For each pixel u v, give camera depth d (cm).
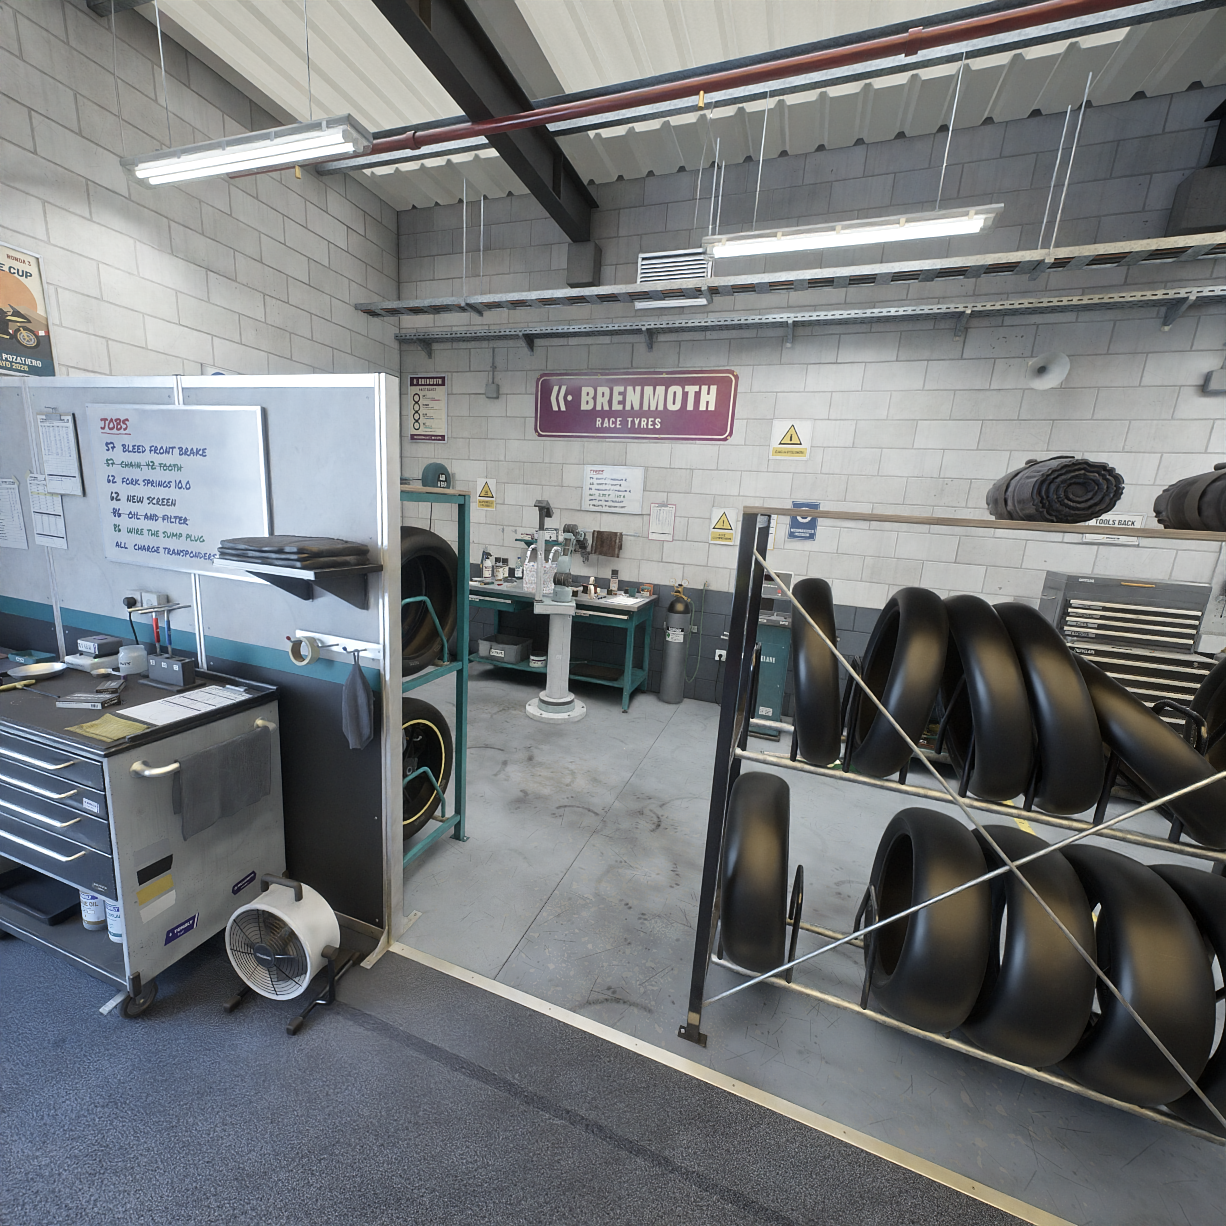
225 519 193.1
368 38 321.3
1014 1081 168.2
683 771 347.6
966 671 140.6
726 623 460.9
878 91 331.0
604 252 446.9
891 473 401.2
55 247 292.7
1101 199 340.1
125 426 202.8
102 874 156.6
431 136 311.6
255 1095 150.4
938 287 374.2
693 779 338.2
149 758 157.0
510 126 296.4
